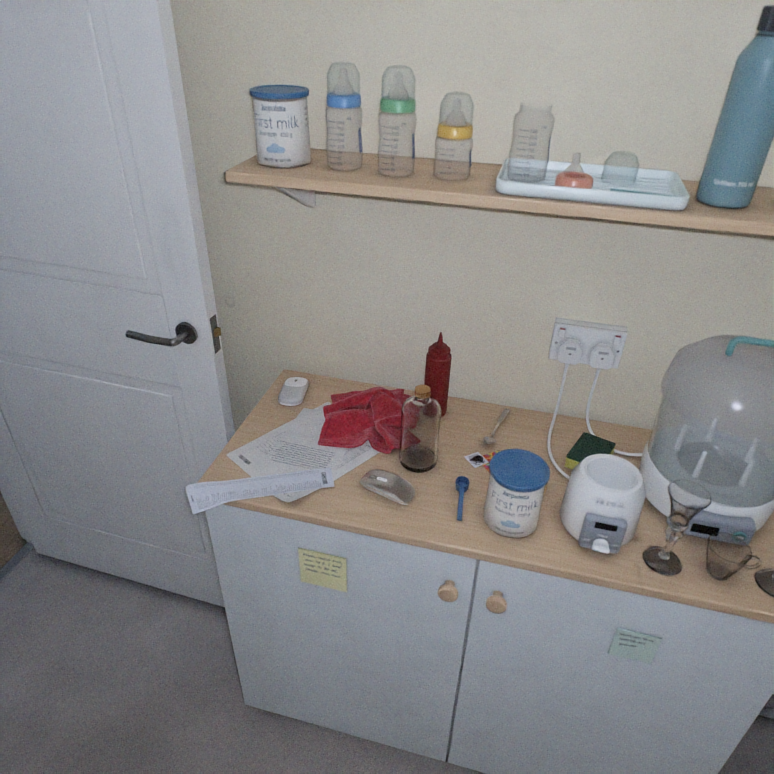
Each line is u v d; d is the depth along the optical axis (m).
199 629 1.885
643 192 0.966
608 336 1.266
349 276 1.383
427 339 1.420
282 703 1.564
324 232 1.341
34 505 1.949
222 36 1.174
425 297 1.363
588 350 1.294
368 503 1.157
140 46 1.051
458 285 1.327
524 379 1.411
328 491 1.182
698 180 1.098
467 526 1.113
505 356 1.391
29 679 1.741
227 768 1.557
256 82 1.204
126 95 1.107
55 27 1.078
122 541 1.911
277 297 1.464
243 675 1.537
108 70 1.097
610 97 1.063
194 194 1.202
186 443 1.580
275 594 1.311
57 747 1.590
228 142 1.286
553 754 1.369
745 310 1.199
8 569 2.055
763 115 0.881
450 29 1.070
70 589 1.997
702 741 1.207
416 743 1.499
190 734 1.625
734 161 0.922
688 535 1.106
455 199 1.008
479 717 1.365
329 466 1.240
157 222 1.235
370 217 1.295
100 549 1.975
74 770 1.546
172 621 1.907
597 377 1.306
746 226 0.918
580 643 1.143
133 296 1.359
